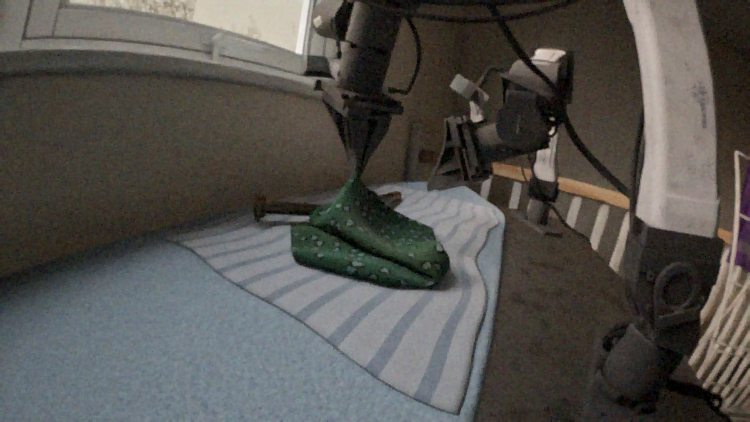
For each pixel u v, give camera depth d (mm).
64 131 187
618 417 119
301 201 471
